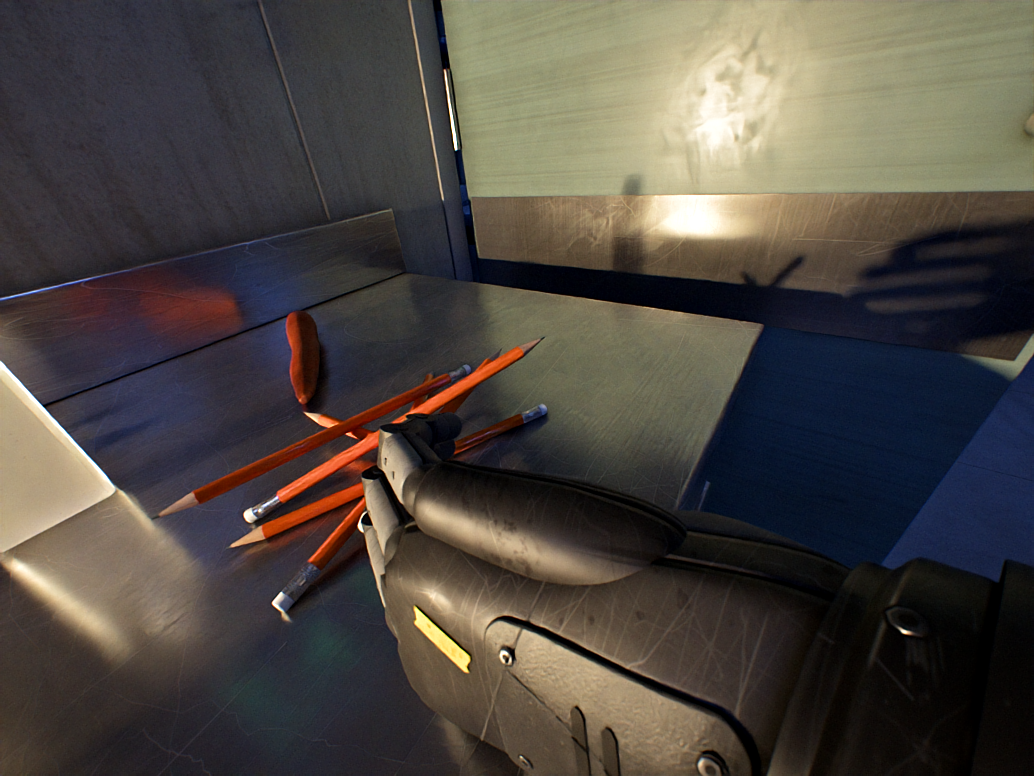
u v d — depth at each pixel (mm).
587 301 428
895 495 504
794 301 464
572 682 58
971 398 414
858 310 433
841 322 447
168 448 268
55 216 325
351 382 323
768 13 366
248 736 128
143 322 373
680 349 319
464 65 561
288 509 211
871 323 432
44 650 158
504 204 633
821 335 466
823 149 389
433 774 116
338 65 466
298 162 459
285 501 206
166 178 373
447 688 81
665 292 549
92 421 308
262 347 403
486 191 642
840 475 532
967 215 354
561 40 475
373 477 121
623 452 224
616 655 56
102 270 355
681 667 52
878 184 378
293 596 162
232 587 174
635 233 534
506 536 69
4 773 126
